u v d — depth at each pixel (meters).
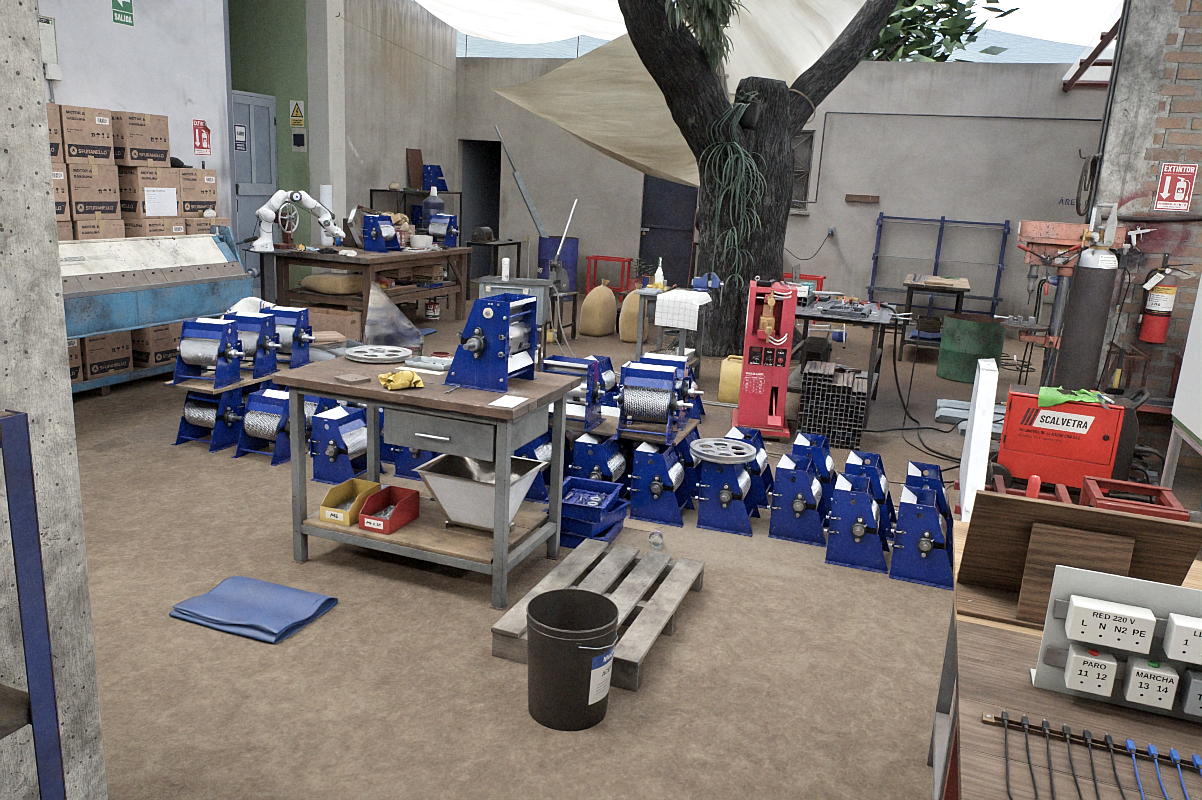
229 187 8.121
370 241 9.422
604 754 2.766
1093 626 1.672
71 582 1.821
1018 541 2.065
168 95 7.360
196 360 5.384
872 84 11.771
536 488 4.889
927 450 6.313
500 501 3.543
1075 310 5.393
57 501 1.766
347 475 4.957
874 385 7.211
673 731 2.902
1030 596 2.027
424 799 2.523
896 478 5.645
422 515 4.057
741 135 8.793
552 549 4.150
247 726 2.803
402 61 12.410
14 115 1.581
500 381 3.653
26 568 1.099
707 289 8.003
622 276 13.032
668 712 3.005
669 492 4.645
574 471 4.799
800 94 9.608
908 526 4.112
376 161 12.160
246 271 6.902
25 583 1.100
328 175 10.902
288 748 2.709
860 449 6.243
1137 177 5.976
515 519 4.073
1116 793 1.476
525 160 13.668
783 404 6.396
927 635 3.637
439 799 2.526
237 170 10.502
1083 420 5.147
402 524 3.909
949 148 11.612
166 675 3.052
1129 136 5.944
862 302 7.505
